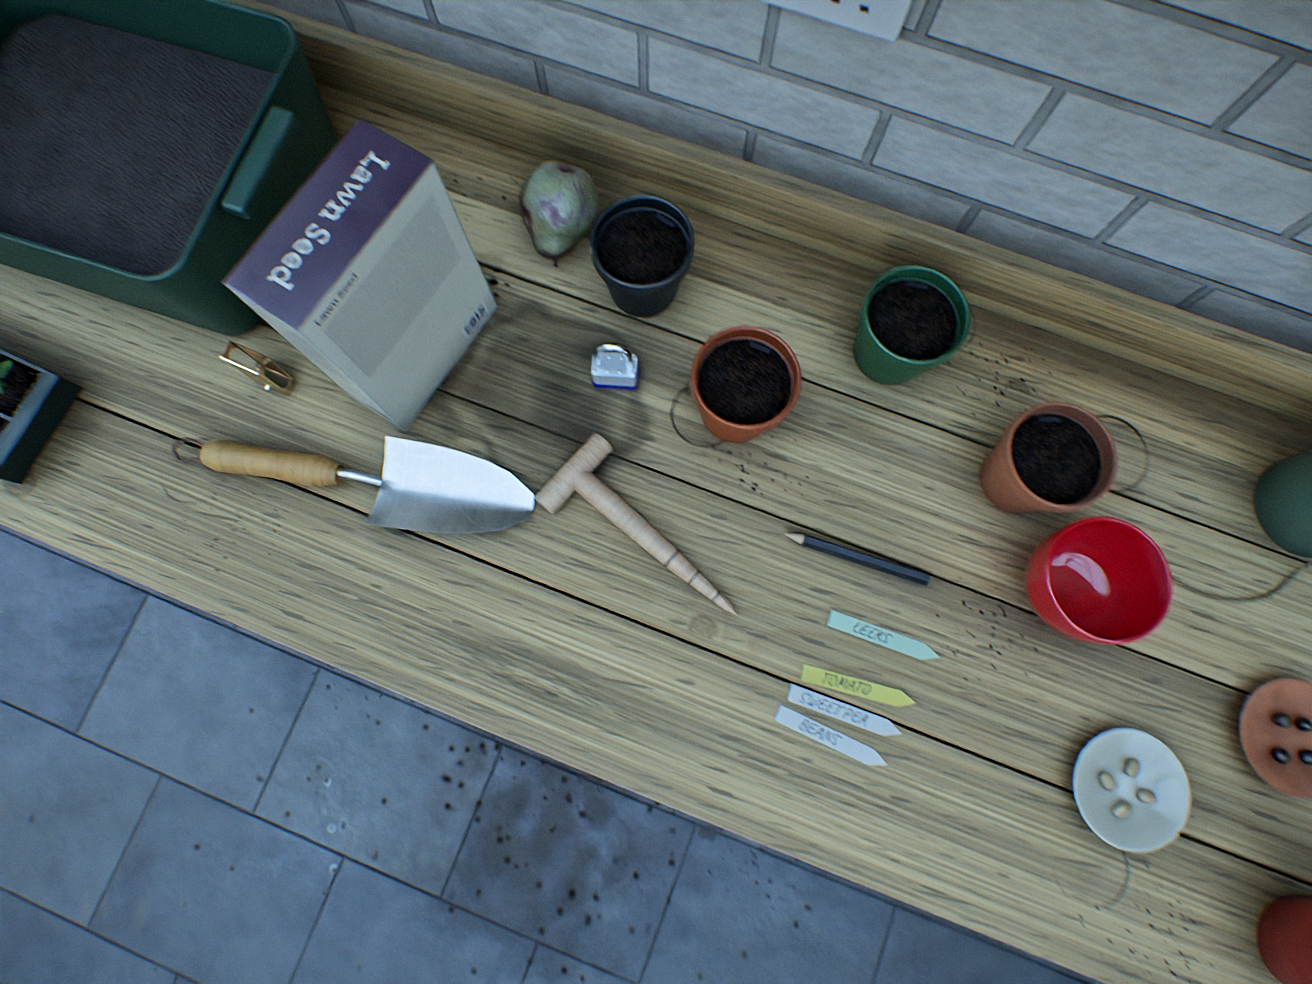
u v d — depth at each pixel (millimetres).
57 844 1409
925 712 633
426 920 1379
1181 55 495
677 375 700
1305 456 638
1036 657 643
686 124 742
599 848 1406
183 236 649
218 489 678
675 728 631
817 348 706
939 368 701
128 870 1399
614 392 697
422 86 715
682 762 625
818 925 1376
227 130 673
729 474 679
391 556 664
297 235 494
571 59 715
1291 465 644
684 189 716
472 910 1383
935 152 656
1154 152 572
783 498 674
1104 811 610
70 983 1356
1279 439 685
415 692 638
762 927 1375
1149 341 666
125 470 682
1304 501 618
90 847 1408
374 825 1416
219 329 688
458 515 664
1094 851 608
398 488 675
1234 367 655
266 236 494
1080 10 493
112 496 677
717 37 627
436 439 688
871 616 651
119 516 673
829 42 590
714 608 653
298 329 479
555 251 701
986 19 524
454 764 1440
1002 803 617
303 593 657
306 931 1375
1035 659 642
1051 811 615
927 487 676
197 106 680
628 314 715
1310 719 625
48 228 654
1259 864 668
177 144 668
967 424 689
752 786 620
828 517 670
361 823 1417
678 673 641
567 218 676
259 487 678
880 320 637
